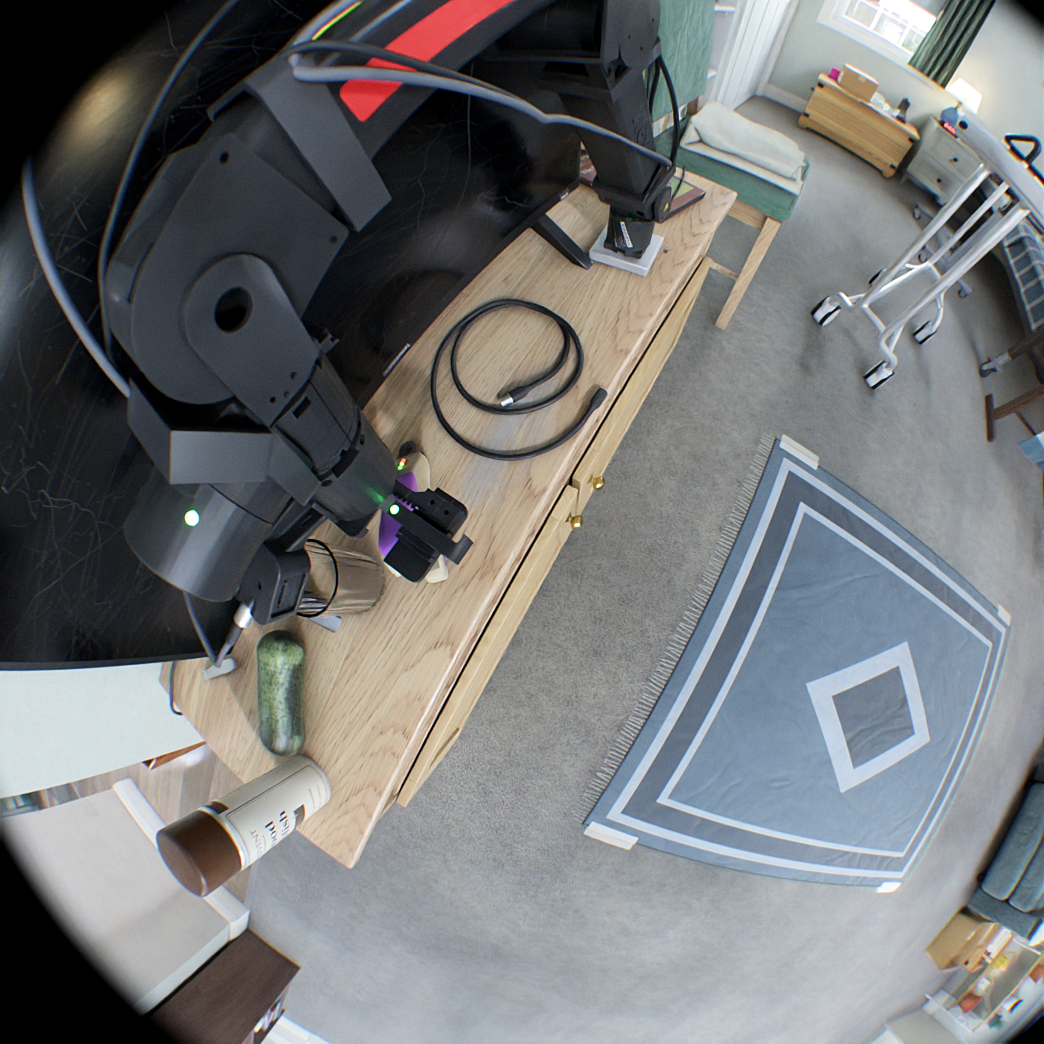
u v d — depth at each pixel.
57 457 0.070
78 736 0.146
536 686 0.879
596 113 0.185
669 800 0.831
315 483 0.148
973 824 0.806
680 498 0.989
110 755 0.201
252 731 0.313
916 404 1.126
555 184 0.374
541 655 0.894
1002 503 1.088
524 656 0.891
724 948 0.719
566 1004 0.637
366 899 0.696
